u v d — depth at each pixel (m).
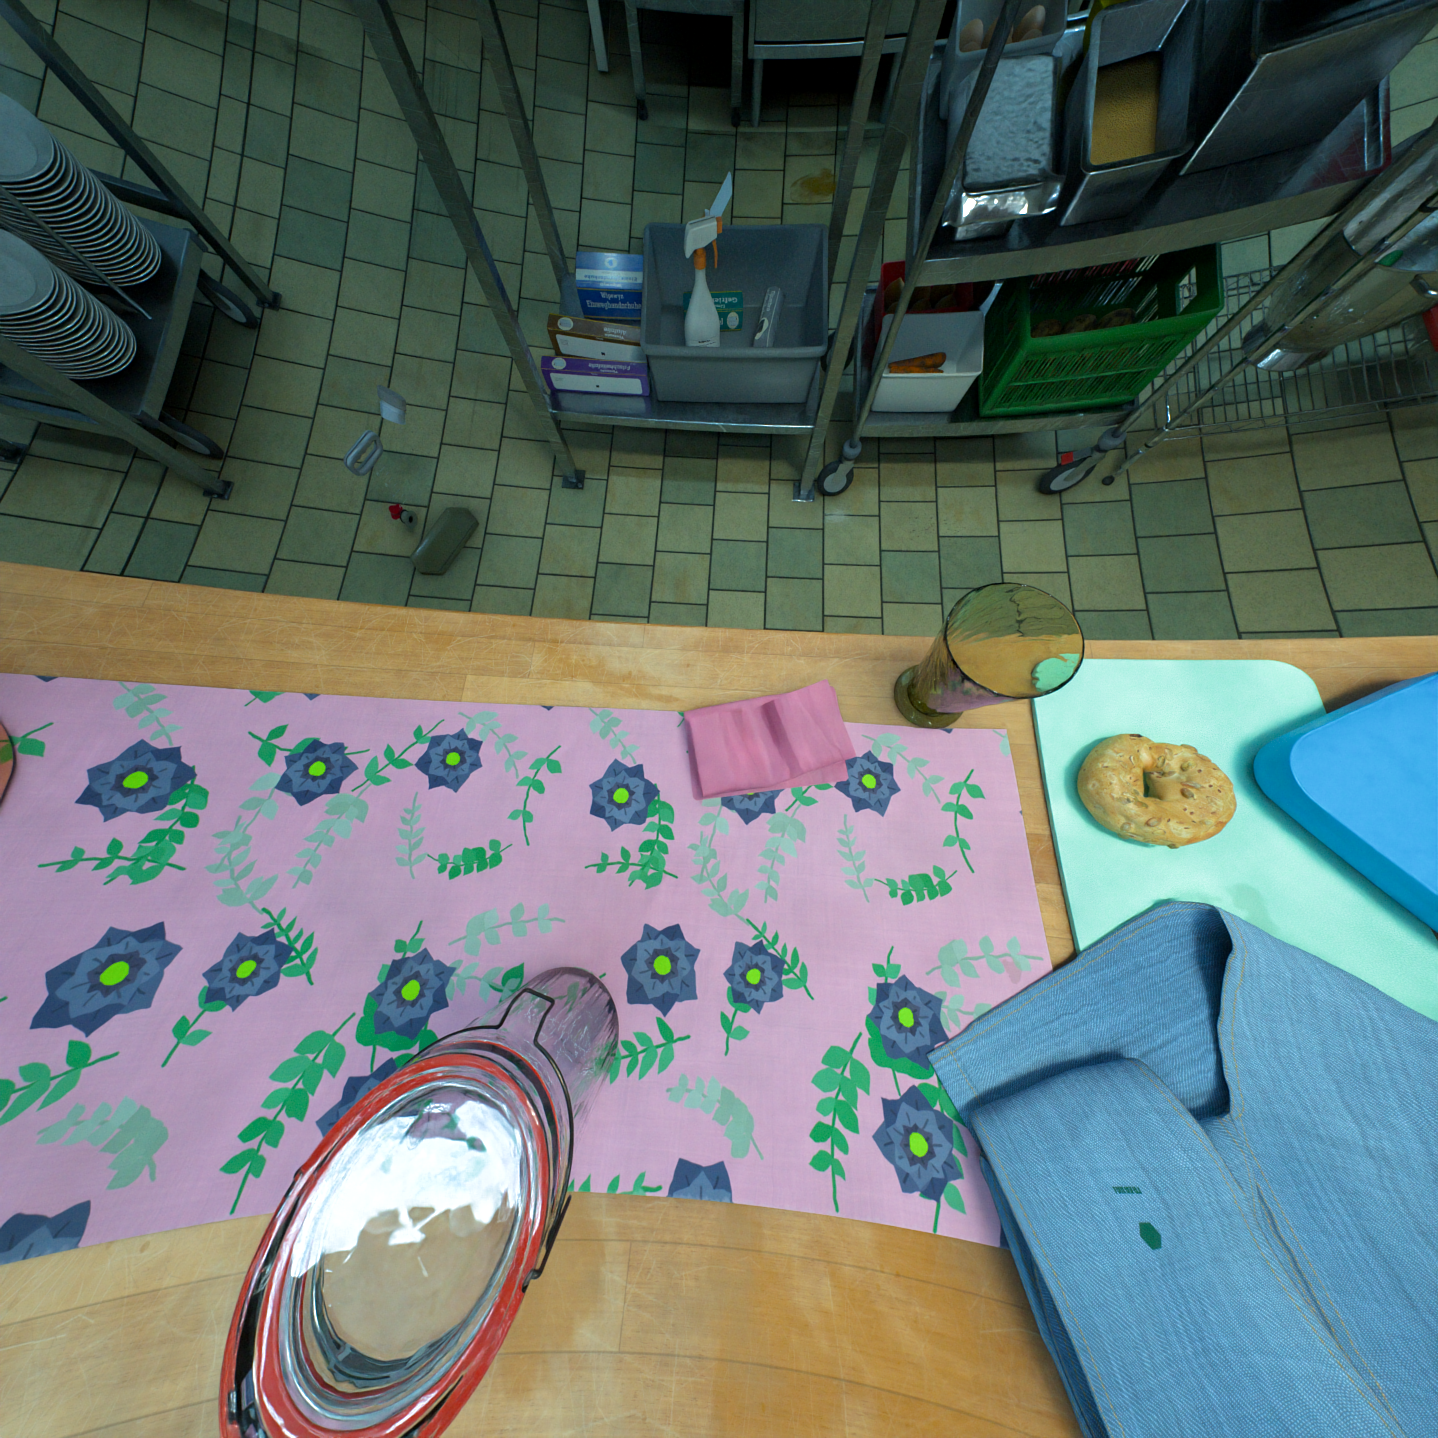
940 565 1.426
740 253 1.295
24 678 0.401
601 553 1.442
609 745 0.385
